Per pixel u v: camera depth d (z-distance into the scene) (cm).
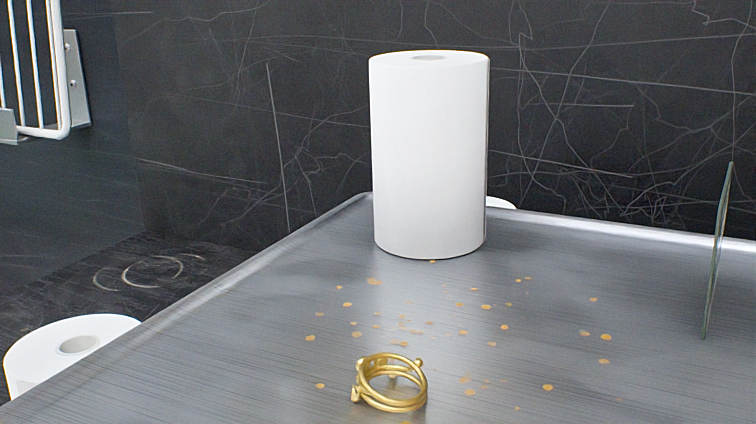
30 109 66.4
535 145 43.9
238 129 53.8
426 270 30.1
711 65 38.2
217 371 23.1
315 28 48.2
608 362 23.1
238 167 54.9
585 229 33.9
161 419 20.8
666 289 27.9
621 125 41.2
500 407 20.9
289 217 54.2
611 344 24.1
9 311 48.0
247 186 55.1
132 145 59.3
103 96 61.7
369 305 27.2
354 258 31.4
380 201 31.4
